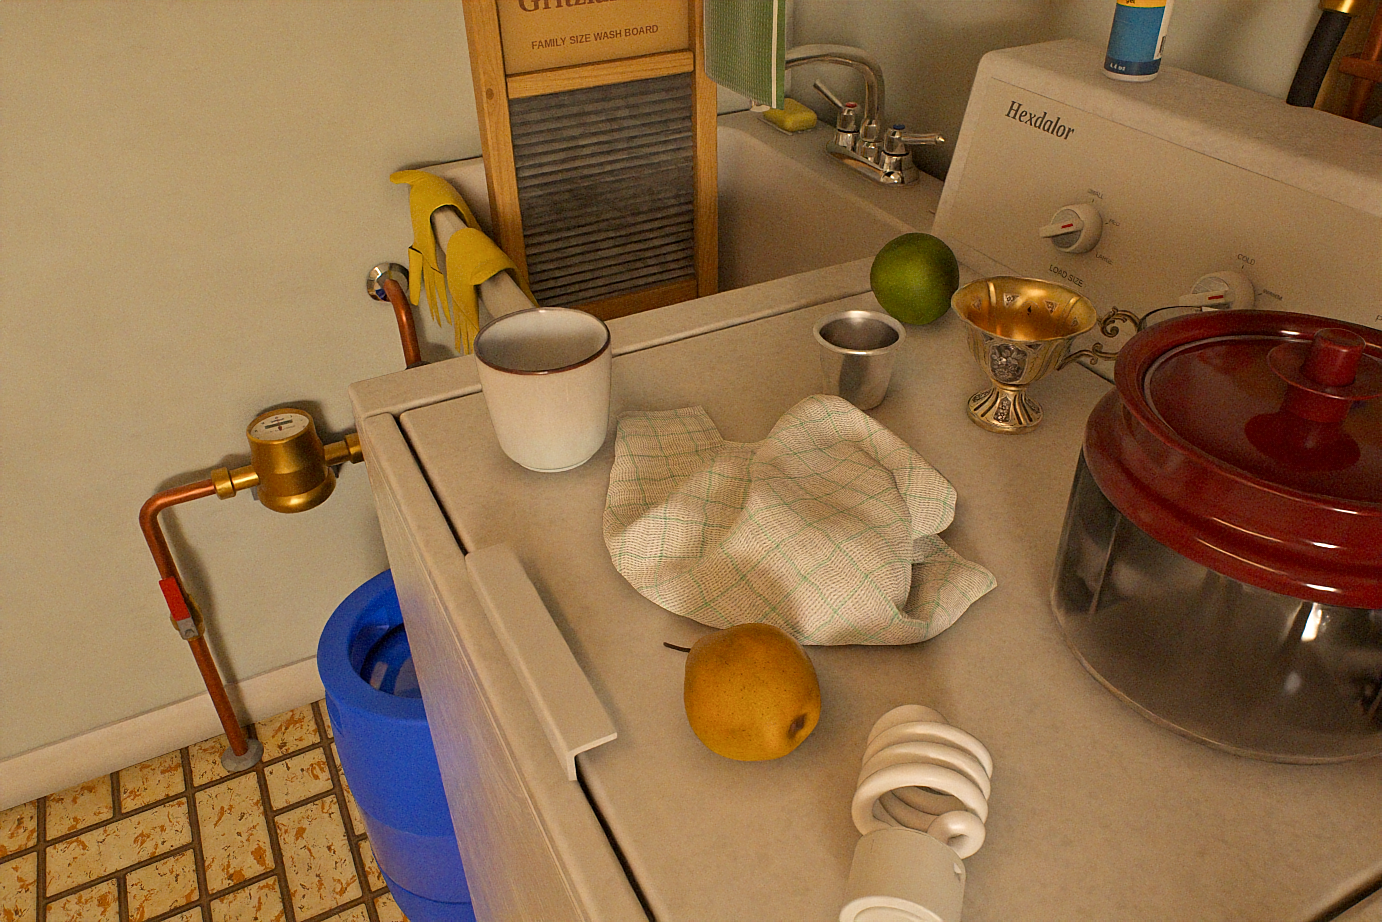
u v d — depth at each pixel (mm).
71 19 1132
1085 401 762
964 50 1224
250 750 1655
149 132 1221
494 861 780
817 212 1327
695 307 892
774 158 1390
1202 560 452
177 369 1376
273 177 1309
